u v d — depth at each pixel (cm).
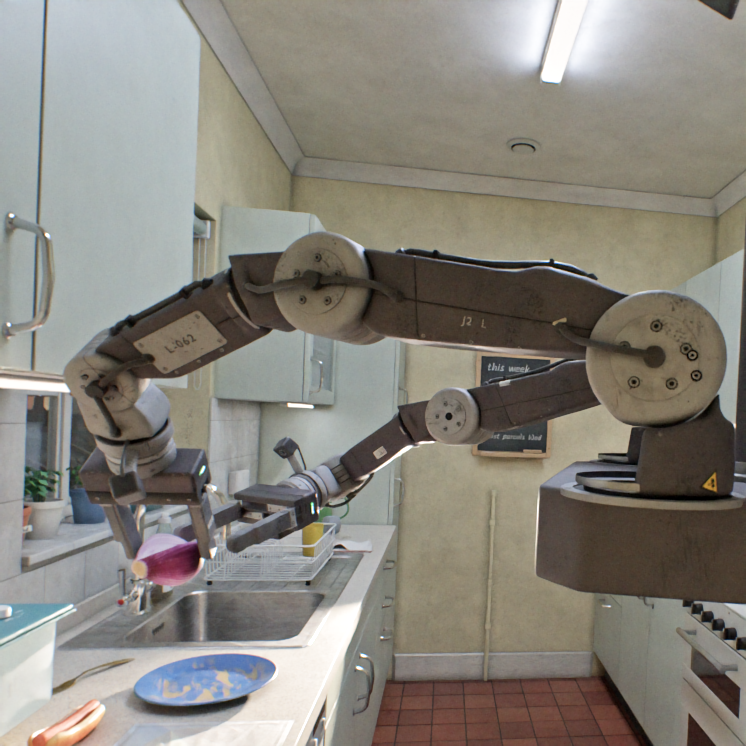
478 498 340.1
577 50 215.9
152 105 105.9
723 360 45.6
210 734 98.8
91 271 90.2
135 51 99.6
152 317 57.4
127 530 73.9
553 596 347.4
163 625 157.1
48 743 89.0
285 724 103.0
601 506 49.1
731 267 262.3
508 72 231.5
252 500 91.9
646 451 45.5
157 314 57.4
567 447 347.0
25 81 74.8
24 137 75.0
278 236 230.7
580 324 49.1
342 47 220.3
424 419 97.7
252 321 56.2
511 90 244.1
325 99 257.6
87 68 87.0
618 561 48.9
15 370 78.2
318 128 284.3
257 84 245.3
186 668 120.7
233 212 228.2
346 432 289.4
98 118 90.2
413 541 335.2
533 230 341.8
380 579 246.8
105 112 91.9
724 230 347.6
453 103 256.2
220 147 223.8
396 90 247.9
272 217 230.3
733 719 180.6
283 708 108.7
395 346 292.6
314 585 187.6
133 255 101.8
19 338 75.7
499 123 271.8
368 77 239.2
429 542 336.5
